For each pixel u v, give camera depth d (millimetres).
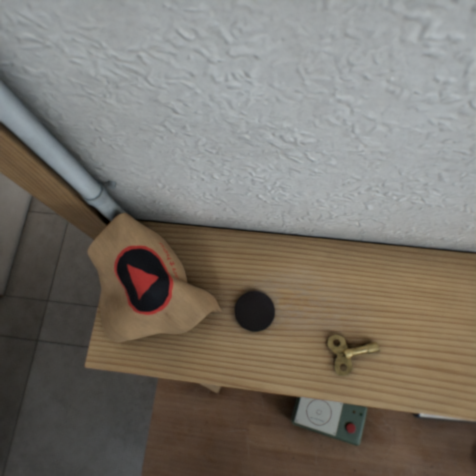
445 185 378
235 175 414
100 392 1841
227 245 565
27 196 2102
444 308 521
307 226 529
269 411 958
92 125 356
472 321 514
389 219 472
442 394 493
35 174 453
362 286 536
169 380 994
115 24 242
